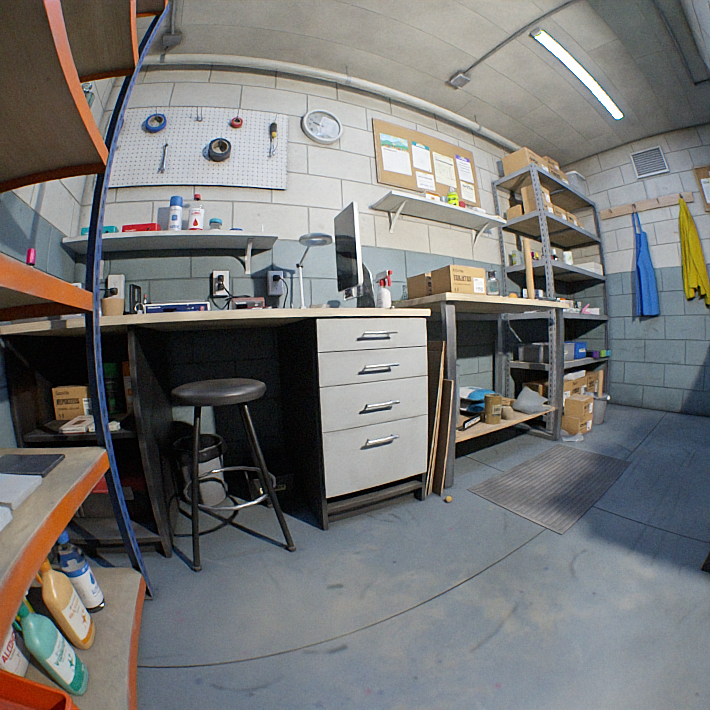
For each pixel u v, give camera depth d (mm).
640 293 1877
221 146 1311
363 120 1651
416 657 466
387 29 1126
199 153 1280
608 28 590
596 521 800
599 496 942
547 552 729
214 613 594
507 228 2161
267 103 1413
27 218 650
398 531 980
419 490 1186
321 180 1564
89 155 507
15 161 380
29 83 198
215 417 1401
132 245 1147
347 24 1094
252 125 1372
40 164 448
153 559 772
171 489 1041
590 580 551
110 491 600
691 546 433
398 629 557
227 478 1427
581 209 2297
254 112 1369
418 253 1826
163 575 707
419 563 799
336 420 991
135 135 1136
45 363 823
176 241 1196
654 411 1778
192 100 1248
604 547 657
